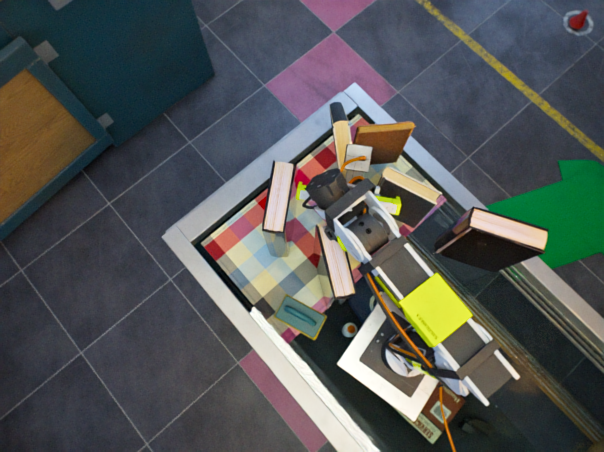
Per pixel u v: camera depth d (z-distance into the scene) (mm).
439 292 608
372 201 648
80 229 2125
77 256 2090
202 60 2185
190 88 2287
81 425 1894
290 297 1070
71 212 2148
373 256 625
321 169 1174
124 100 2020
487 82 2323
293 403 1911
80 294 2042
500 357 587
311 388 1030
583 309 1074
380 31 2411
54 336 1993
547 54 2365
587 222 2113
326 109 1222
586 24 2412
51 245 2105
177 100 2287
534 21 2420
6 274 2069
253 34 2411
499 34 2400
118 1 1615
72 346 1981
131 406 1913
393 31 2410
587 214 2123
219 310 2018
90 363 1961
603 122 2257
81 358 1967
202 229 1133
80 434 1885
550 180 2175
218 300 1085
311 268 1104
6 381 1944
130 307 2025
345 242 655
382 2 2461
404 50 2378
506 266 1023
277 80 2335
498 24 2417
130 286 2050
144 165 2211
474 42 2387
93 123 1926
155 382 1938
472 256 1036
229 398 1918
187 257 1114
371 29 2415
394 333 1035
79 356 1969
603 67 2341
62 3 1444
